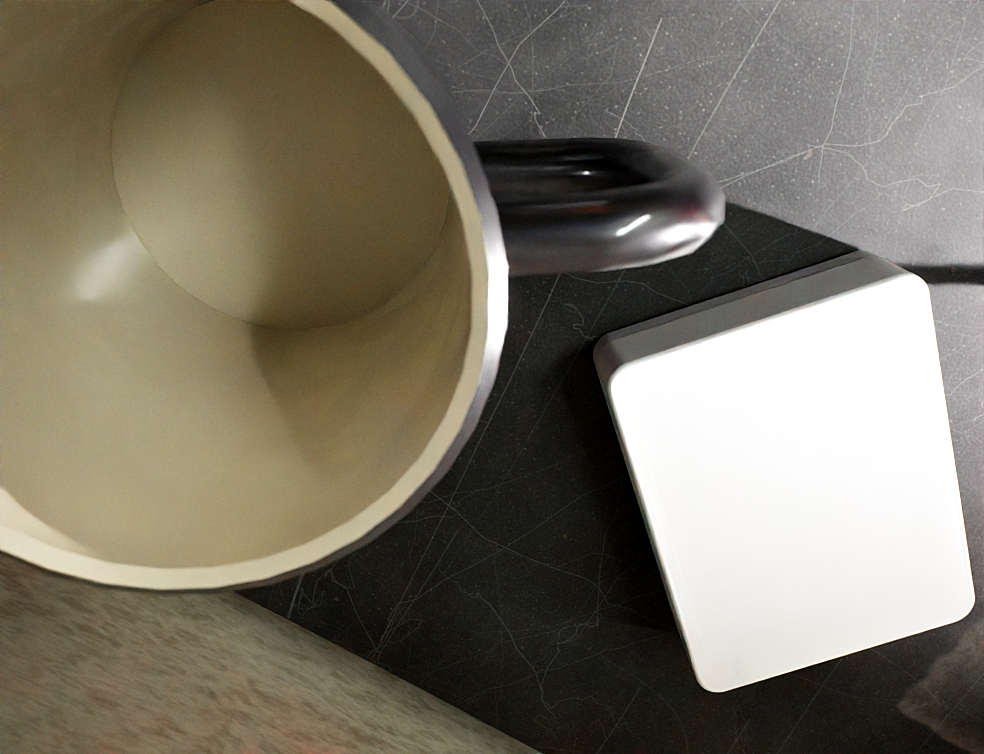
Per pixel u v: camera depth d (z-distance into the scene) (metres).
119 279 0.170
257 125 0.179
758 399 0.191
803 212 0.200
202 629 0.238
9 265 0.138
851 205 0.200
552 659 0.240
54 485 0.120
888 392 0.192
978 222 0.204
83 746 0.189
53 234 0.153
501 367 0.208
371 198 0.186
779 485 0.199
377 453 0.124
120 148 0.179
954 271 0.207
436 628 0.233
